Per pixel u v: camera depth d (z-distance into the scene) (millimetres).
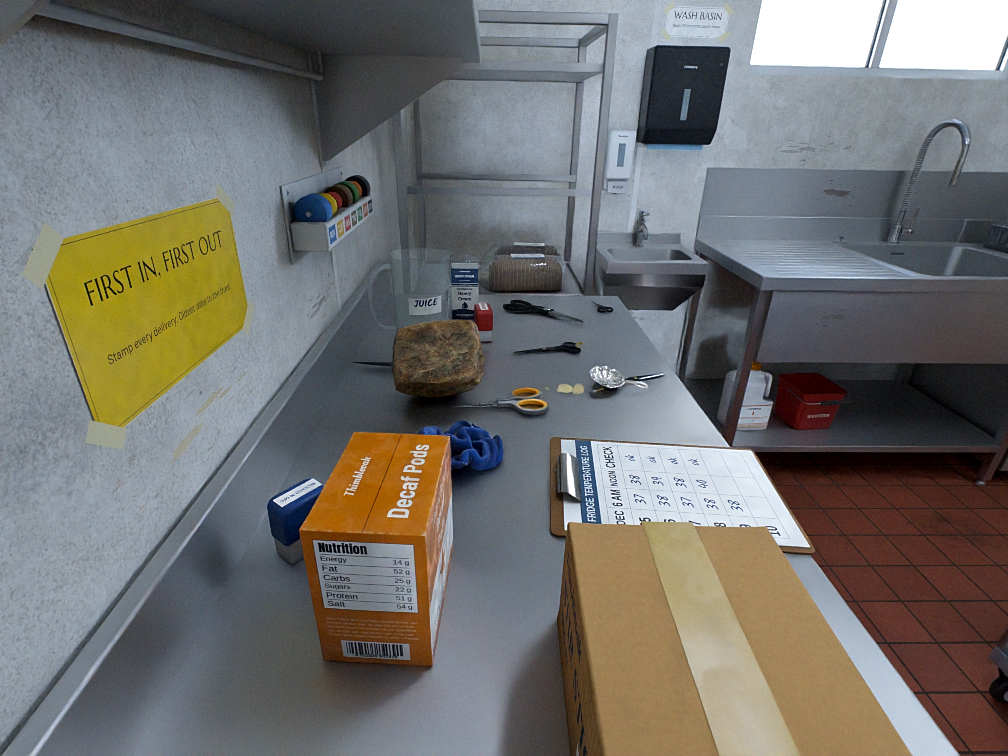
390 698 472
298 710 461
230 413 653
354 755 430
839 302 1867
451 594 577
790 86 2155
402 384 940
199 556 527
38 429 372
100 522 433
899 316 1895
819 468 2352
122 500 459
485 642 525
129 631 424
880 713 337
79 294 407
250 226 705
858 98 2179
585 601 412
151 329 495
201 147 582
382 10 547
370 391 1002
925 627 1612
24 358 360
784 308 1872
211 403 607
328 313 1058
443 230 2372
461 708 465
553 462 798
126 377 460
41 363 374
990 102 2196
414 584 454
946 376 2490
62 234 392
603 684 351
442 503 527
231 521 594
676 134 2115
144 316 484
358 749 434
